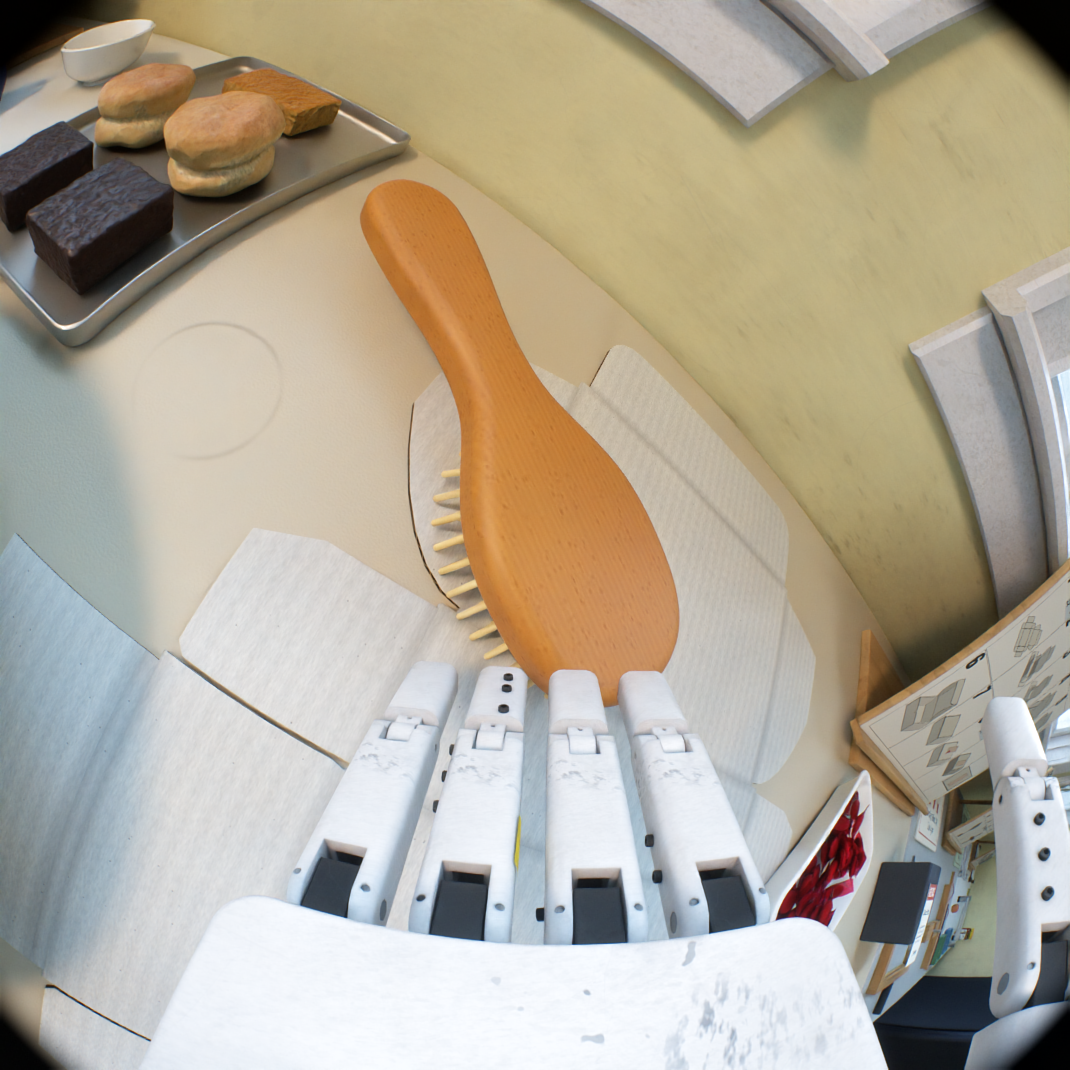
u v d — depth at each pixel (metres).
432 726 0.100
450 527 0.190
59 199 0.085
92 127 0.109
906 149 0.136
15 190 0.068
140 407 0.131
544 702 0.191
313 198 0.195
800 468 0.371
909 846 0.453
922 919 0.287
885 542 0.384
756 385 0.330
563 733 0.104
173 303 0.144
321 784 0.135
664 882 0.062
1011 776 0.053
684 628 0.250
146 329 0.136
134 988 0.063
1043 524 0.244
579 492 0.169
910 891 0.313
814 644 0.345
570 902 0.054
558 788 0.079
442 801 0.075
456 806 0.073
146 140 0.126
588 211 0.270
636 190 0.245
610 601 0.163
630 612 0.166
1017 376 0.182
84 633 0.102
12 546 0.089
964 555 0.338
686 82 0.169
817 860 0.275
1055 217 0.094
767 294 0.267
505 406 0.162
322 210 0.197
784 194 0.204
